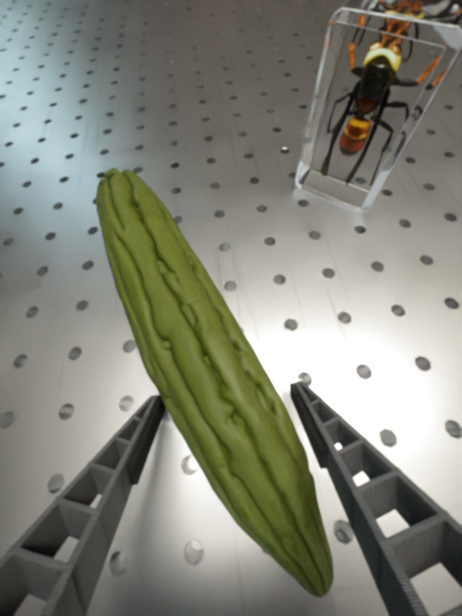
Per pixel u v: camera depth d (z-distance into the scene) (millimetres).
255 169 169
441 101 191
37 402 110
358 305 122
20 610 82
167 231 104
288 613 78
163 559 85
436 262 130
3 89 235
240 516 70
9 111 218
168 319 82
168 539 87
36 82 238
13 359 119
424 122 181
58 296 133
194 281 90
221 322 85
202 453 74
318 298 125
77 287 135
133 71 238
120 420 105
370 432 98
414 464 93
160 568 84
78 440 102
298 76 218
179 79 227
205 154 178
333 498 90
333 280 129
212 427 72
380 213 146
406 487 52
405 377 106
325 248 138
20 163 185
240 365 79
